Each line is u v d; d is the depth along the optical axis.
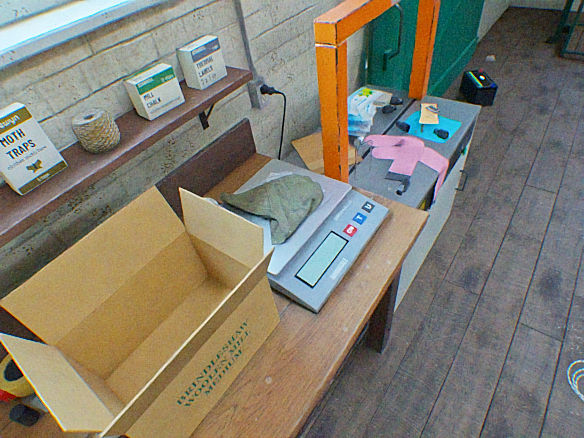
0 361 0.849
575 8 4.264
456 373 1.523
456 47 2.981
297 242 0.925
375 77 1.884
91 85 0.816
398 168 1.315
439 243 2.031
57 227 0.872
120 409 0.657
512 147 2.554
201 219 0.768
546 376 1.461
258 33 1.185
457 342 1.618
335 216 1.005
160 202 0.786
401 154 1.367
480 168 2.437
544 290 1.737
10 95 0.695
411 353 1.612
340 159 1.158
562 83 3.097
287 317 0.858
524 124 2.733
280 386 0.744
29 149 0.683
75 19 0.730
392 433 1.397
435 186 1.302
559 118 2.732
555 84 3.099
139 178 1.016
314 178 1.101
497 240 1.990
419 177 1.270
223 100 1.169
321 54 0.936
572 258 1.843
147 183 1.045
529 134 2.636
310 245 0.941
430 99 1.645
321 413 1.484
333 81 0.969
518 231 2.015
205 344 0.622
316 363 0.769
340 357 0.778
